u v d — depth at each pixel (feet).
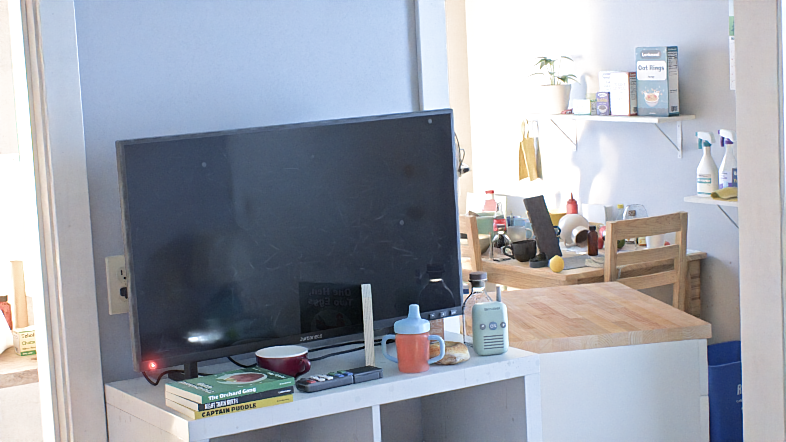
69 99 9.633
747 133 13.243
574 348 13.573
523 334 13.760
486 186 26.087
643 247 22.368
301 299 9.984
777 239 13.081
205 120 10.187
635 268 20.950
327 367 10.048
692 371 13.813
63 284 9.710
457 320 11.316
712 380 19.833
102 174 9.842
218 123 10.238
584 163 23.797
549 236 21.780
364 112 10.820
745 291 13.472
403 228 10.340
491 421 10.471
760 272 13.293
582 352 13.591
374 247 10.235
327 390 9.412
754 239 13.311
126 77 9.874
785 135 12.917
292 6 10.456
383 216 10.252
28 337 14.173
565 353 13.562
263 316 9.852
